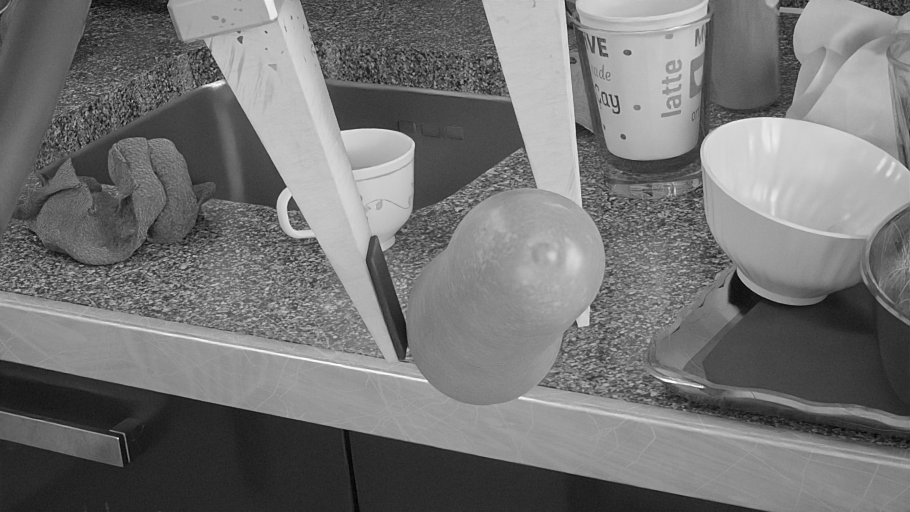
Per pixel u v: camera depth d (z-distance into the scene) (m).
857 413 0.945
